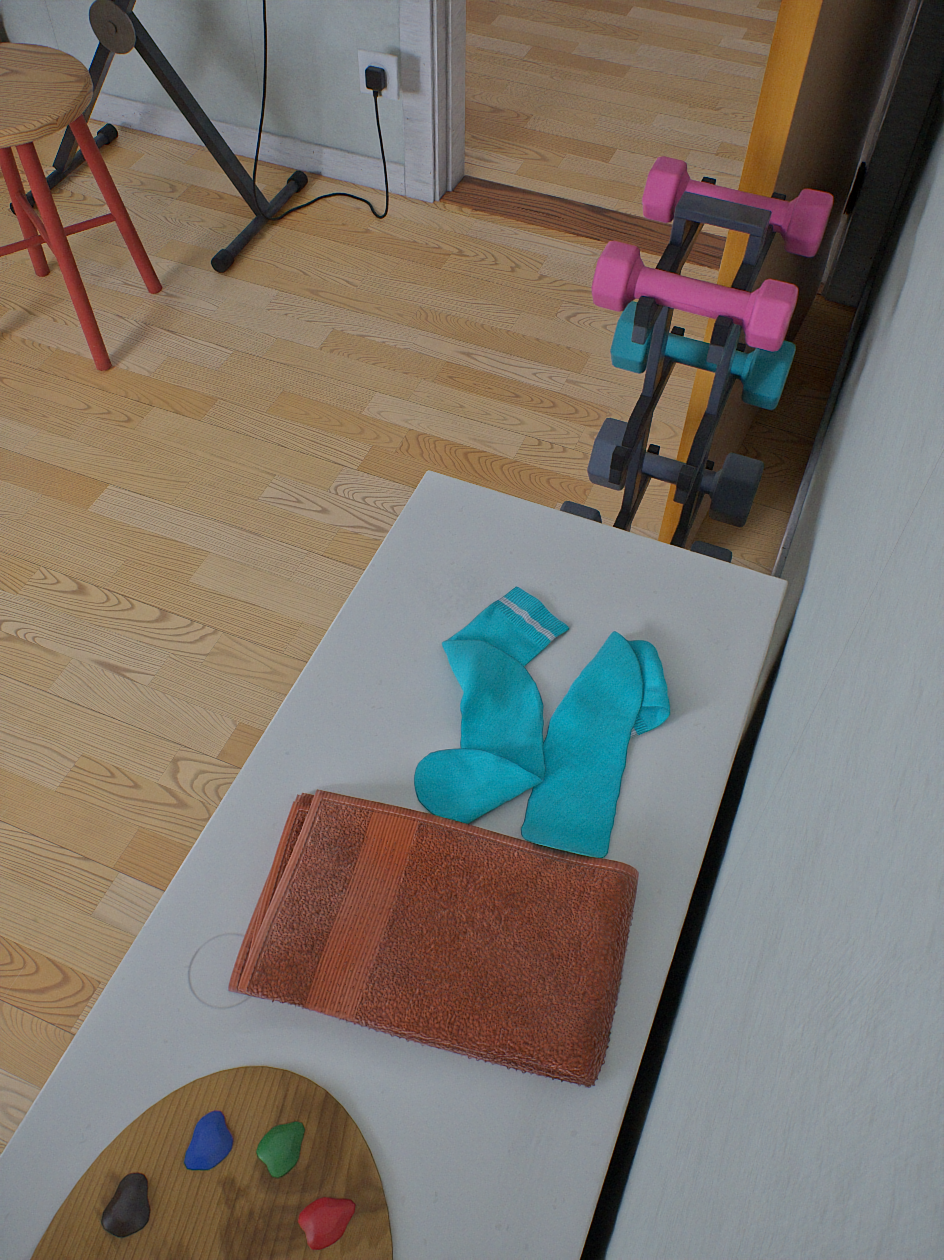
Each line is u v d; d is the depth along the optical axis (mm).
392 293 2188
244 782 813
